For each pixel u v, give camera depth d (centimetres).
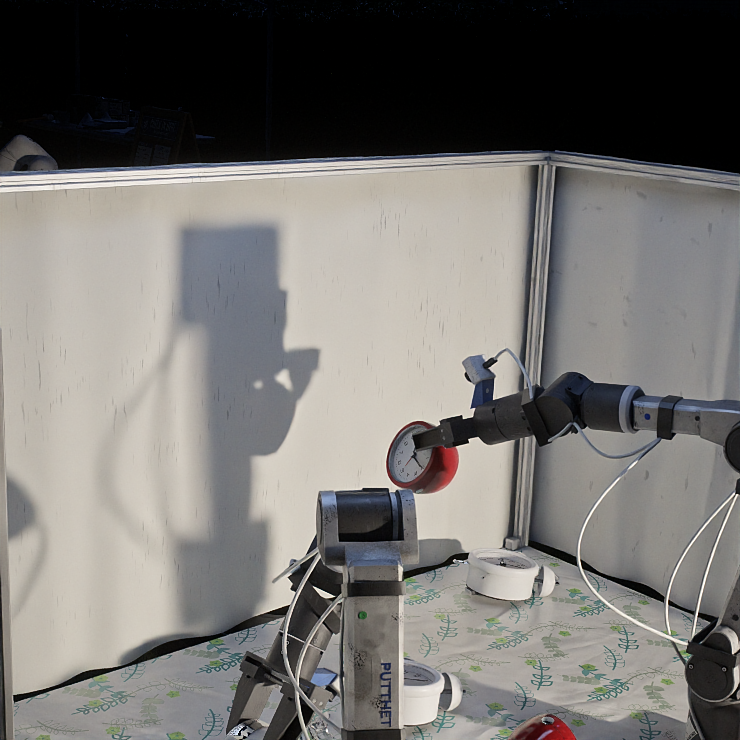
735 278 195.1
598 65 801.8
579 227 217.3
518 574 206.1
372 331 202.0
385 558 125.3
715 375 199.7
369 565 123.7
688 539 207.6
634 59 776.1
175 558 189.1
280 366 193.4
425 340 211.3
